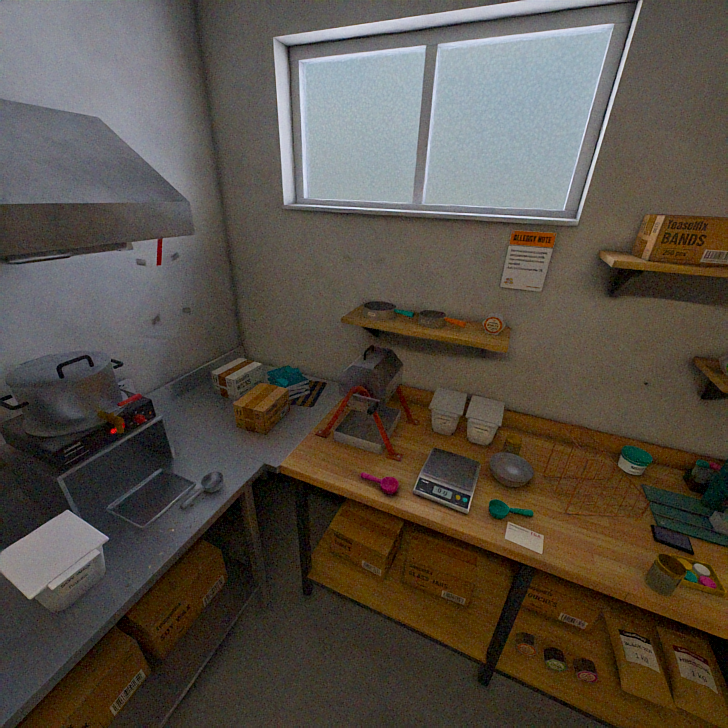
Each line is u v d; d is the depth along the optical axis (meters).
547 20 1.080
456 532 1.076
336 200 1.579
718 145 0.974
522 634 1.386
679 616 0.884
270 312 1.870
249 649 1.526
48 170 0.754
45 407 0.956
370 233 1.475
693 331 1.168
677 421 1.297
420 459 1.348
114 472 1.237
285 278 1.742
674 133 0.999
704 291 1.114
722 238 0.907
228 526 2.076
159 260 0.991
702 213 1.043
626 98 1.009
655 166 1.043
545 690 1.288
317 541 2.006
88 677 1.078
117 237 0.831
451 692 1.416
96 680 1.072
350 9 1.187
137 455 1.318
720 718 1.195
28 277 1.084
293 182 1.609
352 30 1.239
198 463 1.291
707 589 0.917
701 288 1.114
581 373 1.364
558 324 1.325
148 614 1.241
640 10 0.932
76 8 1.057
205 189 1.607
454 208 1.398
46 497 1.049
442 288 1.447
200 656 1.315
